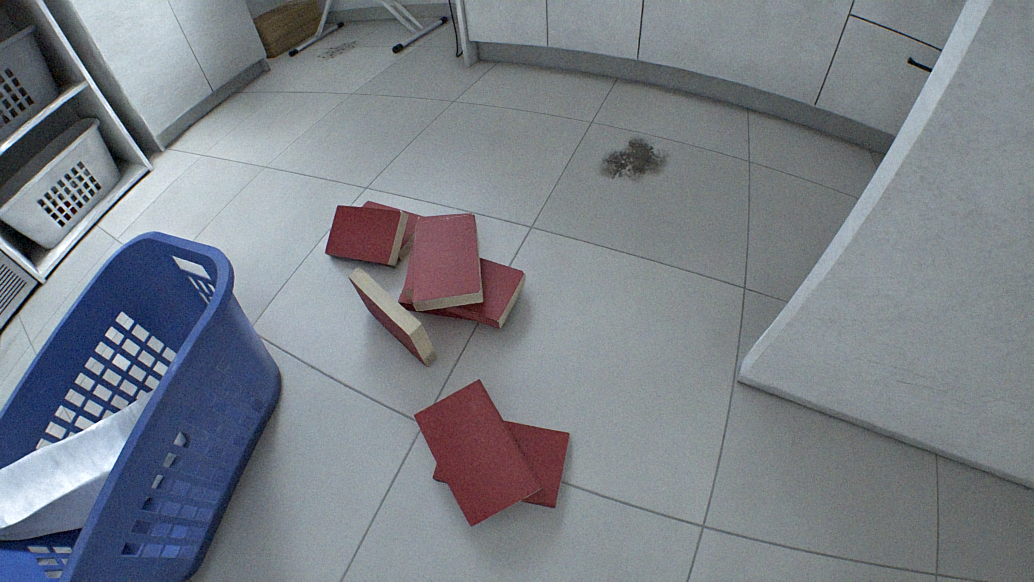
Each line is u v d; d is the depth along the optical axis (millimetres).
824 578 415
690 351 659
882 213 295
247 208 965
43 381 388
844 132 1033
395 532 507
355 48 1647
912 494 458
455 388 643
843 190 898
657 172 941
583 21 1090
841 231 364
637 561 471
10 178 852
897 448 508
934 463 478
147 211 1030
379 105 1234
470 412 552
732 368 633
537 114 1121
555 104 1153
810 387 530
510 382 645
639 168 949
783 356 512
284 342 705
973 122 193
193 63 1247
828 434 545
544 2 1081
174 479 395
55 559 298
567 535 501
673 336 678
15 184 870
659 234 819
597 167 958
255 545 482
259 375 564
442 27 1702
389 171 997
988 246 244
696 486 526
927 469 476
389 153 1048
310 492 539
